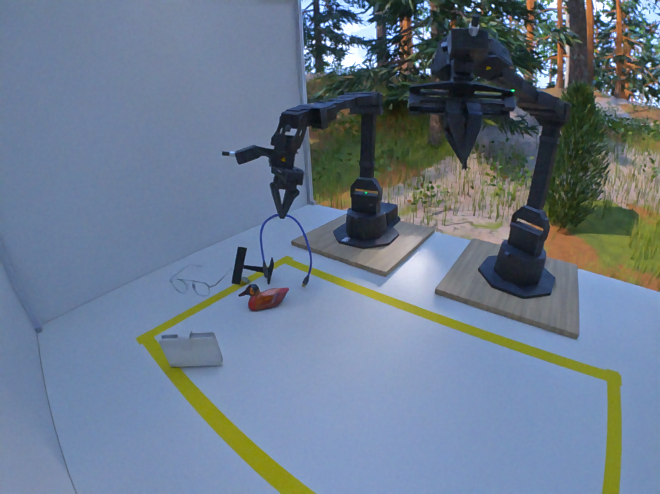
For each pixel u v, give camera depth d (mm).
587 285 669
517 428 366
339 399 460
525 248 665
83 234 678
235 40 878
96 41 558
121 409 420
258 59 971
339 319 649
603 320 538
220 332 619
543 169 599
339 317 655
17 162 495
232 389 481
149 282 812
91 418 391
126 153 725
